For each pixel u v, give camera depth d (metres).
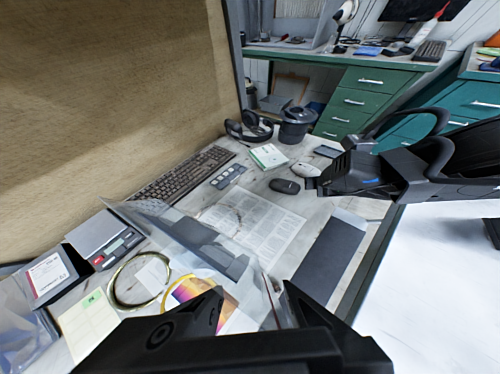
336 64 0.797
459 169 0.090
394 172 0.125
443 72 0.881
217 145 0.444
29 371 0.208
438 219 0.262
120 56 0.212
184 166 0.404
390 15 0.770
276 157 0.395
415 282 0.213
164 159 0.400
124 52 0.212
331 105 1.009
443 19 0.711
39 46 0.161
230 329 0.220
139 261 0.284
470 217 0.261
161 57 0.248
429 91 0.921
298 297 0.071
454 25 0.750
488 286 0.205
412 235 0.250
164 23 0.223
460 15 0.719
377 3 0.806
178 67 0.277
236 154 0.442
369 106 0.894
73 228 0.334
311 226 0.302
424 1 0.691
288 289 0.078
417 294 0.205
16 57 0.156
